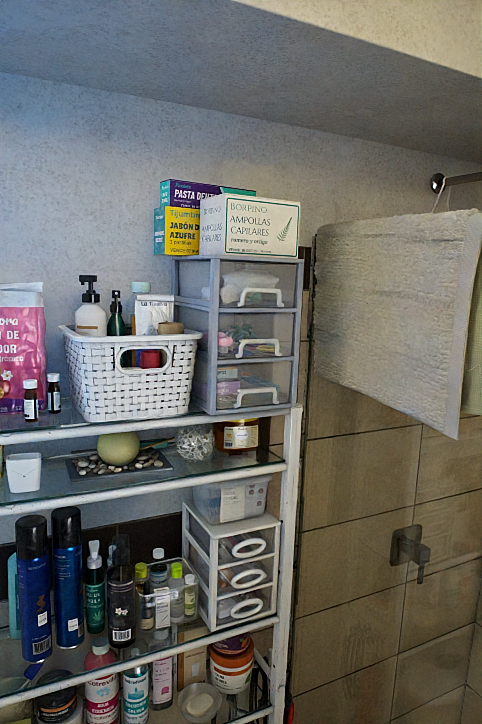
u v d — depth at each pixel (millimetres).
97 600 960
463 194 1393
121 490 855
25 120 886
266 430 1214
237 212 852
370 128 1119
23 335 823
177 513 1143
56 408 846
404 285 915
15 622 938
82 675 879
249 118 1075
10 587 929
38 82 885
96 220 969
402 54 738
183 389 870
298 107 998
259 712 1080
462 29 776
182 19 659
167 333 857
